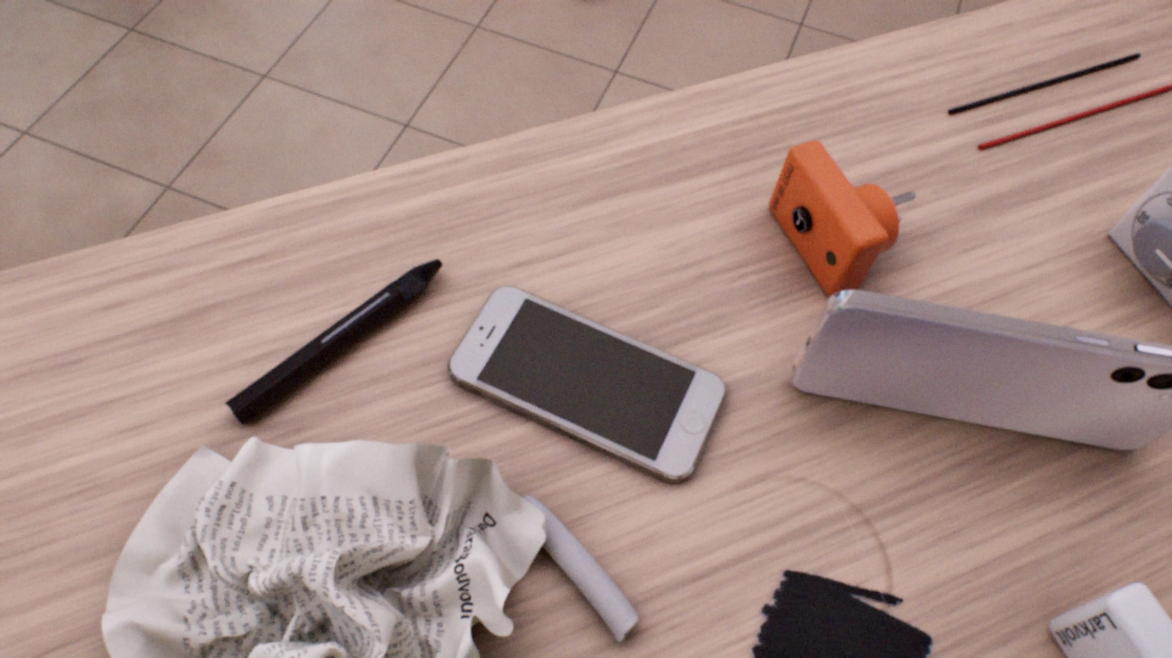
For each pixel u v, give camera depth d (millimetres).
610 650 348
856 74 531
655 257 450
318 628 321
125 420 387
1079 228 477
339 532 343
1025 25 564
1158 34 567
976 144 505
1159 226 427
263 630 330
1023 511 388
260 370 403
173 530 356
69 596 346
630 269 445
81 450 378
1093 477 399
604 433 388
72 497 367
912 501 388
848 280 427
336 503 342
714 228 462
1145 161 506
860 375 390
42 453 377
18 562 352
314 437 388
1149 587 373
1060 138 512
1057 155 505
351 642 319
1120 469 402
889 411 411
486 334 411
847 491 389
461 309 427
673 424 392
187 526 360
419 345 415
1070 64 547
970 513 386
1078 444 407
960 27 559
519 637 348
